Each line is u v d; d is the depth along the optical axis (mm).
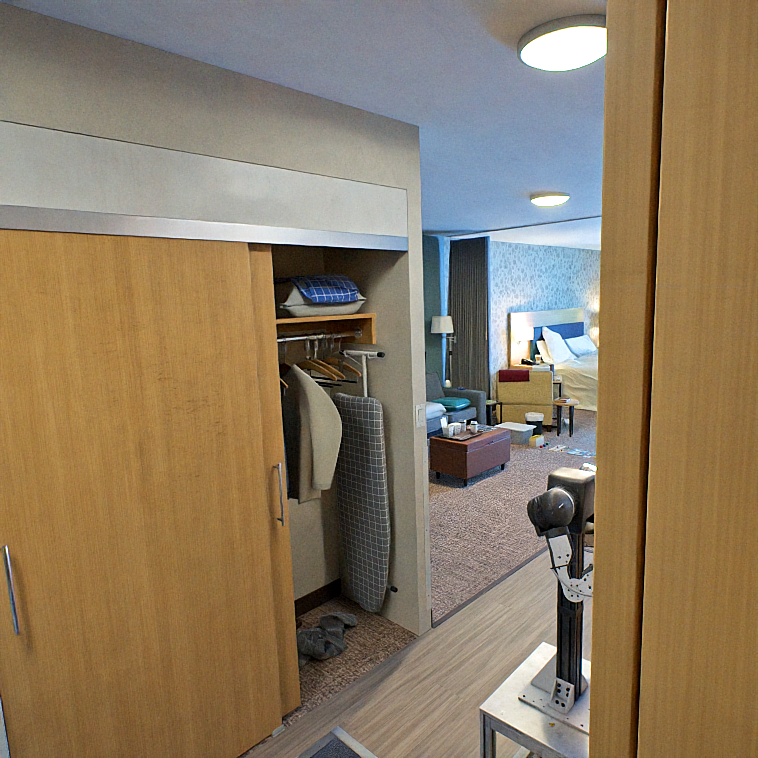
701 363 178
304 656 2731
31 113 1505
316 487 2500
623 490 203
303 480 2503
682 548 190
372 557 2949
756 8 156
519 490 5052
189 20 1565
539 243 8911
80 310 1638
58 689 1681
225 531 2049
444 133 2733
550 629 2946
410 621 2964
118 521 1768
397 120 2500
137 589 1830
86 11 1498
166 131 1768
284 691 2369
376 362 2882
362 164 2372
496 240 8171
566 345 9714
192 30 1622
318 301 2568
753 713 181
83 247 1630
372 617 3117
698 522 185
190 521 1946
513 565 3657
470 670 2646
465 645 2837
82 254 1630
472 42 1763
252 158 1994
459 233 7092
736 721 185
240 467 2072
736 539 177
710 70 165
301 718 2380
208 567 2011
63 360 1617
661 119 182
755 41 157
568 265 9953
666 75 174
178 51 1753
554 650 2041
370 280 2833
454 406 6379
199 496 1962
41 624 1633
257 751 2213
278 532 2277
